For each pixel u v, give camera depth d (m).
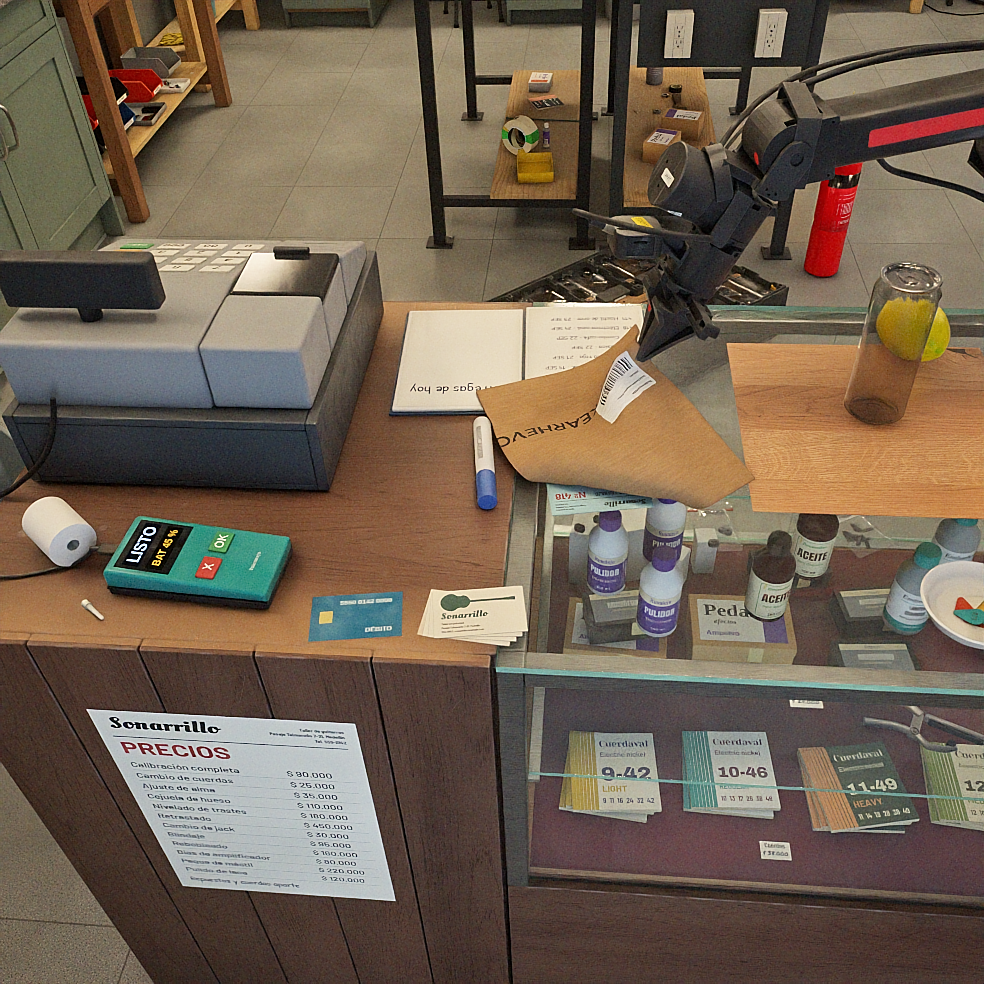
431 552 0.964
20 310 1.003
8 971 1.610
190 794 1.060
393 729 0.940
